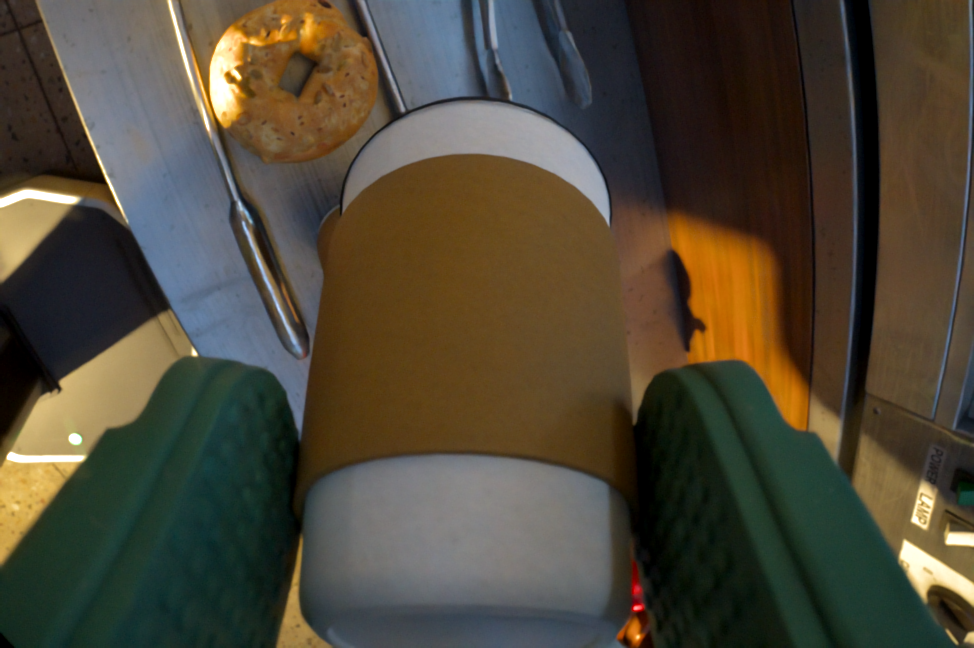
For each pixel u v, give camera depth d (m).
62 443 0.756
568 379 0.069
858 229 0.311
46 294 0.723
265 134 0.274
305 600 0.052
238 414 0.055
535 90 0.385
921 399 0.304
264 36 0.263
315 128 0.285
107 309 0.780
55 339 0.737
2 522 0.913
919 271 0.282
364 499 0.055
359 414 0.063
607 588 0.052
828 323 0.354
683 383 0.061
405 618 0.050
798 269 0.363
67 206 0.727
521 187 0.097
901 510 0.344
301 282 0.323
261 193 0.303
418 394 0.063
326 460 0.061
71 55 0.236
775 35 0.310
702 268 0.458
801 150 0.326
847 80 0.279
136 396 0.819
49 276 0.723
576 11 0.391
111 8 0.243
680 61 0.388
